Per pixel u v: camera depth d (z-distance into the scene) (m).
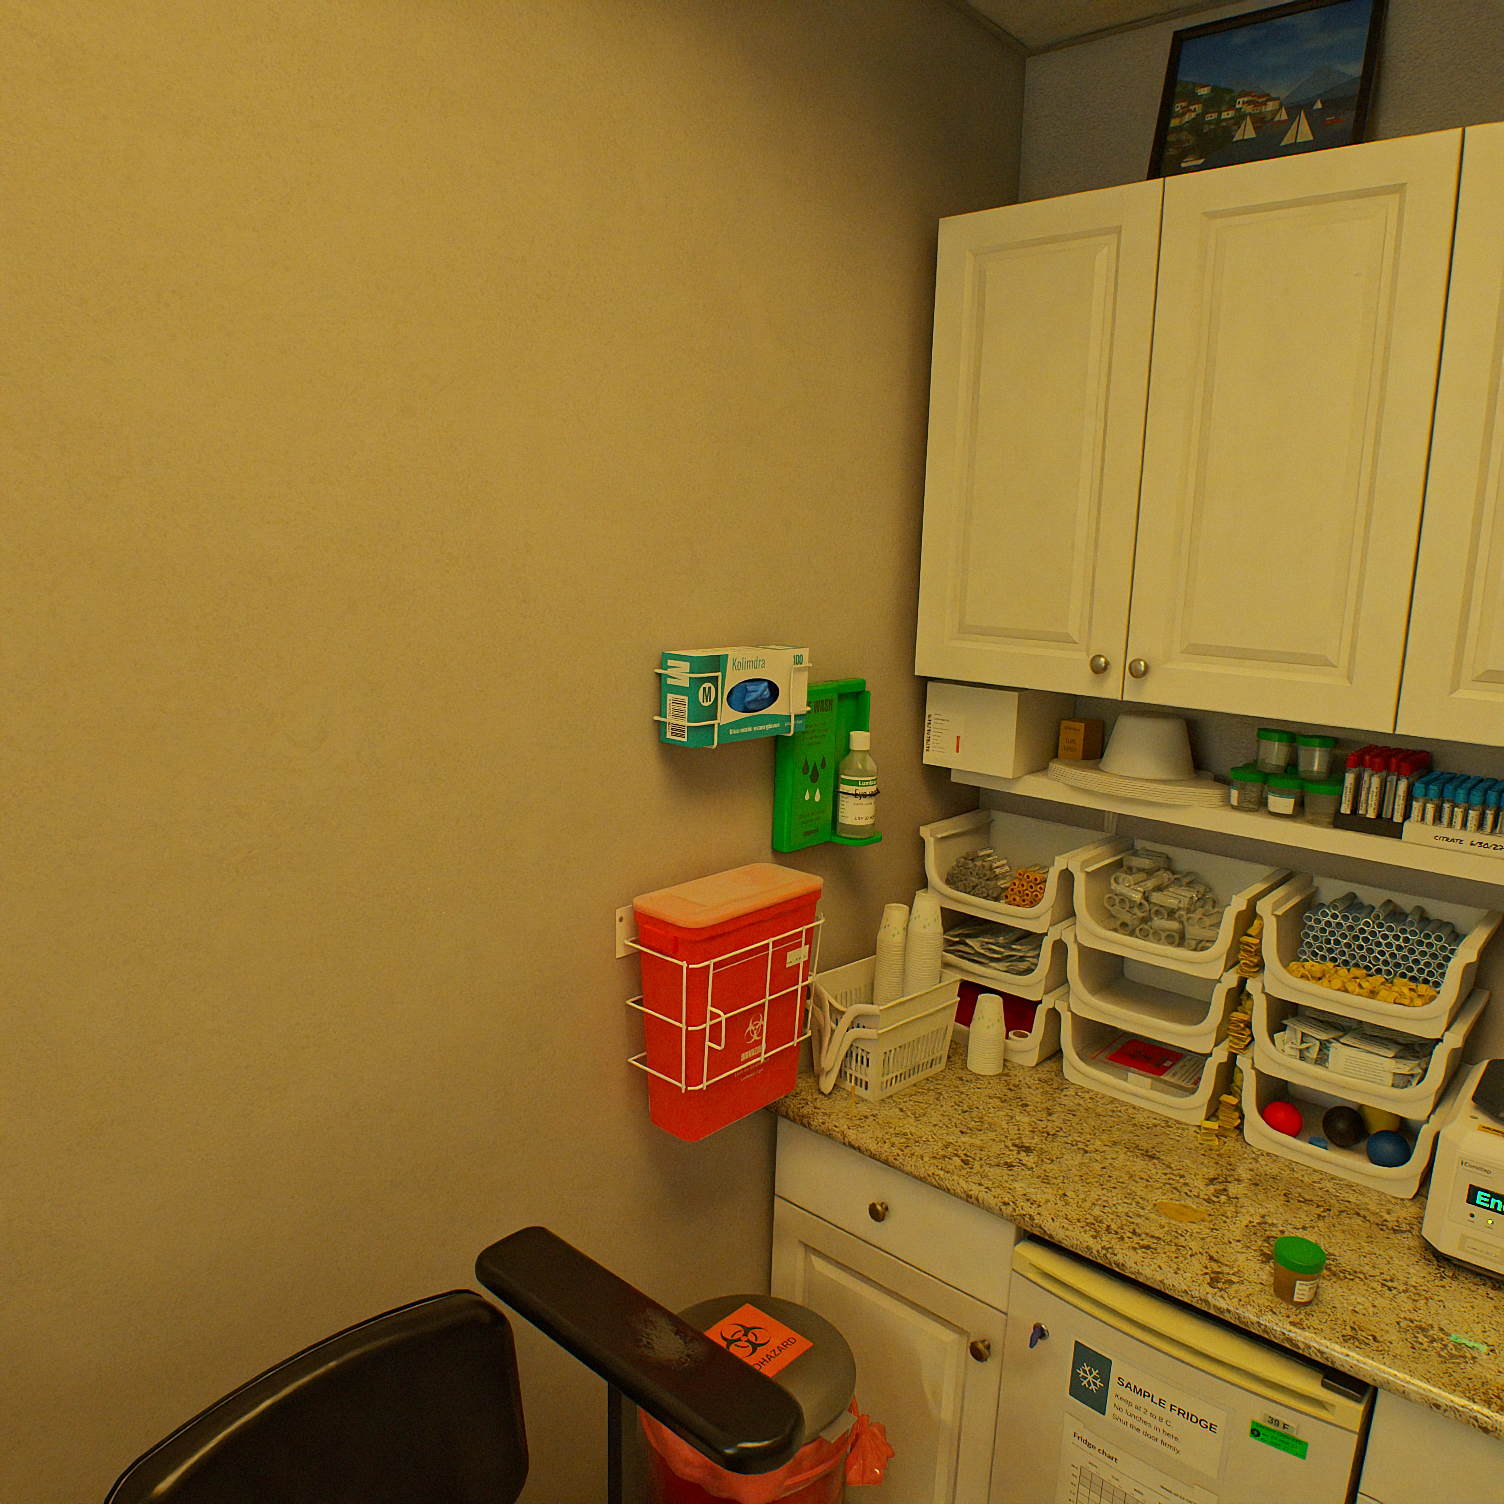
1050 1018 1.982
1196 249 1.551
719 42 1.462
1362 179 1.401
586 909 1.516
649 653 1.533
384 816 1.264
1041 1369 1.554
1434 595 1.407
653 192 1.418
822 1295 1.864
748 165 1.535
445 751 1.313
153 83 0.973
